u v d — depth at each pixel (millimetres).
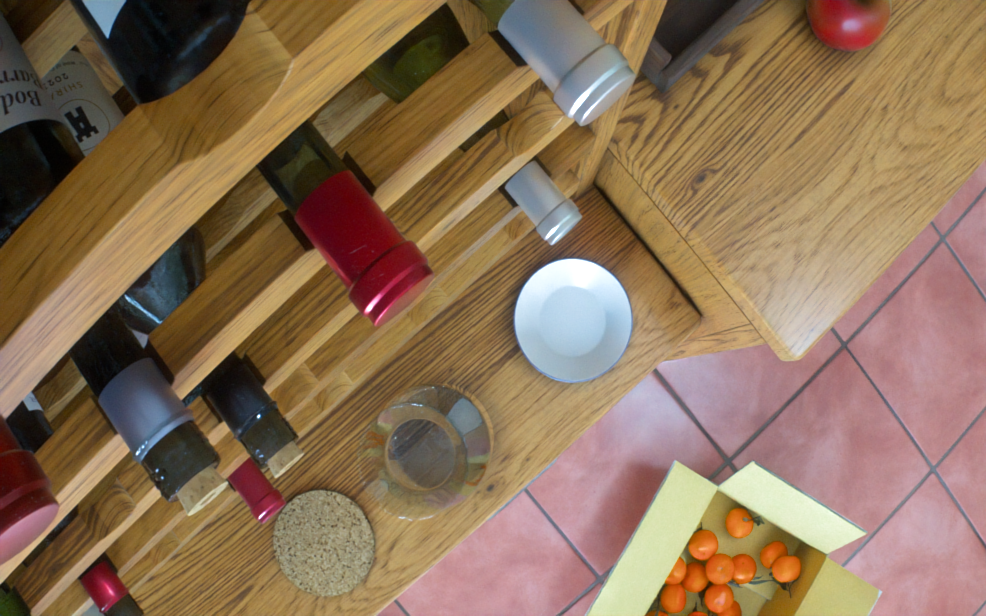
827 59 680
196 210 218
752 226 668
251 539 794
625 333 789
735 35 681
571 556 1541
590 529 1545
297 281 348
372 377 807
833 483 1552
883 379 1568
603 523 1546
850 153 673
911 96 678
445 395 806
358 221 310
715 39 649
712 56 679
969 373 1569
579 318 804
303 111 220
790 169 672
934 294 1581
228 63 203
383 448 802
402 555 794
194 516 718
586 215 820
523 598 1534
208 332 323
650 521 1322
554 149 606
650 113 675
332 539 789
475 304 813
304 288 813
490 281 814
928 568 1538
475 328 811
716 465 1555
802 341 661
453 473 800
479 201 494
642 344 810
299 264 331
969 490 1550
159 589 789
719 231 667
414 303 622
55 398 755
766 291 664
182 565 791
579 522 1546
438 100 330
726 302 718
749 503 1385
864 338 1574
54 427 801
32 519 178
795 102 676
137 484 452
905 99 677
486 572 1538
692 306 814
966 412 1563
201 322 323
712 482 1427
